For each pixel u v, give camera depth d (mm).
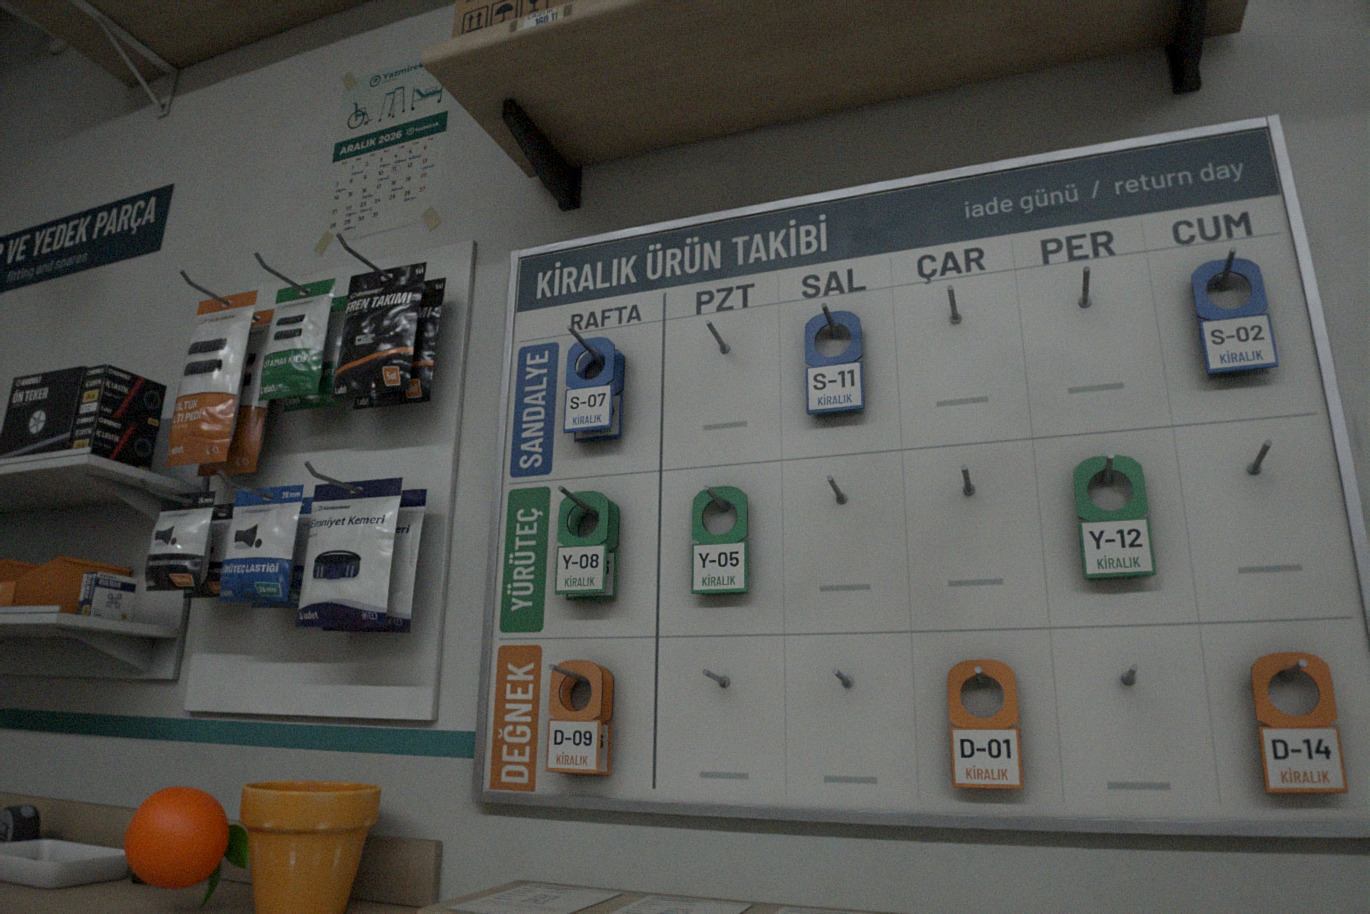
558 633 990
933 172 995
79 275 1535
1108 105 941
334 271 1277
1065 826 761
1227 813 722
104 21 1462
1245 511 778
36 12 1442
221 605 1187
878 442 917
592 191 1162
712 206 1089
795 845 858
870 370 941
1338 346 800
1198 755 742
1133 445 827
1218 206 855
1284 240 824
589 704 916
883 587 876
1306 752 697
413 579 1035
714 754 892
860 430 927
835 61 961
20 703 1306
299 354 1118
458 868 978
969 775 785
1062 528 831
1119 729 769
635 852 912
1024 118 972
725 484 966
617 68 978
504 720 986
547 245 1137
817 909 820
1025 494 851
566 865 935
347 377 1087
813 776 852
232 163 1456
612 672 955
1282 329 805
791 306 994
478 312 1177
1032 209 923
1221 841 733
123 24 1476
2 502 1328
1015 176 939
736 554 919
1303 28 886
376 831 1027
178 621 1209
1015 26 901
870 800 828
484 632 1020
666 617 950
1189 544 787
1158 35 904
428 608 1066
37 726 1279
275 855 874
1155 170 886
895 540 884
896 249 966
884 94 1011
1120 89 941
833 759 850
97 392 1176
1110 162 905
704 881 880
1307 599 742
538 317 1116
